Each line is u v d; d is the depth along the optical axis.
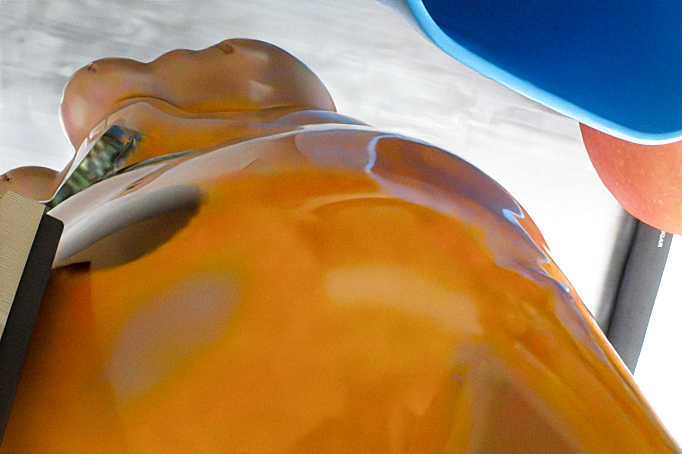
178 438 0.078
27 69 0.240
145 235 0.090
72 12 0.239
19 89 0.240
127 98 0.181
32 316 0.079
